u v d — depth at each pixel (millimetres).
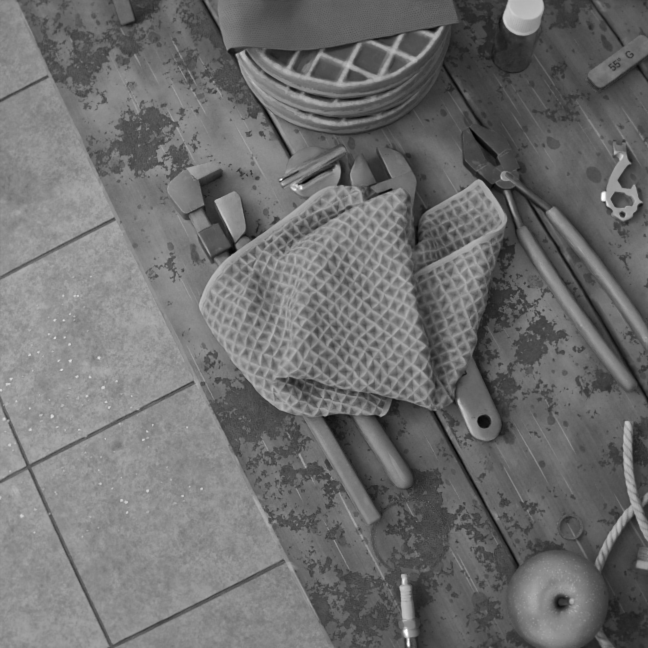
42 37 815
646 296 740
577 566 640
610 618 681
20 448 1588
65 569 1534
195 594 1519
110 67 805
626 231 753
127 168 781
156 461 1573
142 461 1574
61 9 822
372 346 702
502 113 782
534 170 768
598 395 722
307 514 708
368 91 717
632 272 745
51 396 1606
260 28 710
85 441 1585
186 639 1501
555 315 738
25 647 1504
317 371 686
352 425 723
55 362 1620
